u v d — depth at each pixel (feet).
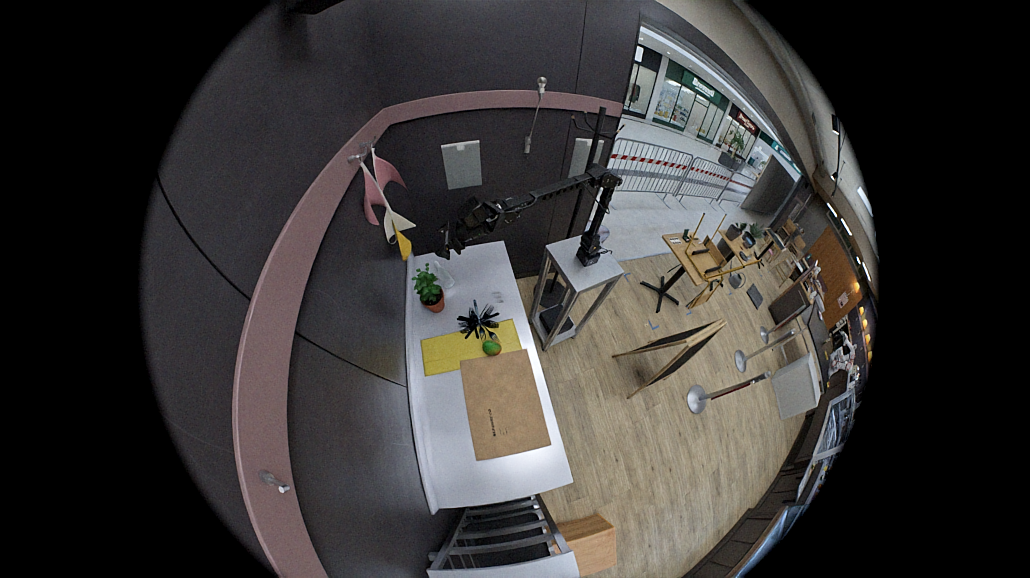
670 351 6.199
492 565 1.512
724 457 3.717
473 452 2.266
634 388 5.611
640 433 4.835
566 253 3.899
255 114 0.383
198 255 0.244
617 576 1.970
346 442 1.026
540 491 1.981
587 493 4.001
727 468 3.412
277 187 0.760
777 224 9.897
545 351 6.317
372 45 1.540
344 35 0.847
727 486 2.954
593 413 5.285
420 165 3.680
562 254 3.883
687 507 3.045
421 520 1.363
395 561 0.633
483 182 4.380
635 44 1.983
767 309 7.011
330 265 1.388
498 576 0.771
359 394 1.420
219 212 0.347
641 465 4.279
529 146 3.798
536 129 3.580
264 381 0.533
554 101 3.077
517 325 3.253
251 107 0.325
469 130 3.355
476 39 1.964
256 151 0.507
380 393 1.770
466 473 2.104
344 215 1.646
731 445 3.892
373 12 1.021
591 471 4.363
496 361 2.934
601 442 4.808
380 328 2.148
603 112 2.645
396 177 2.394
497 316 3.327
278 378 0.632
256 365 0.512
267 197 0.686
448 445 2.297
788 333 3.331
